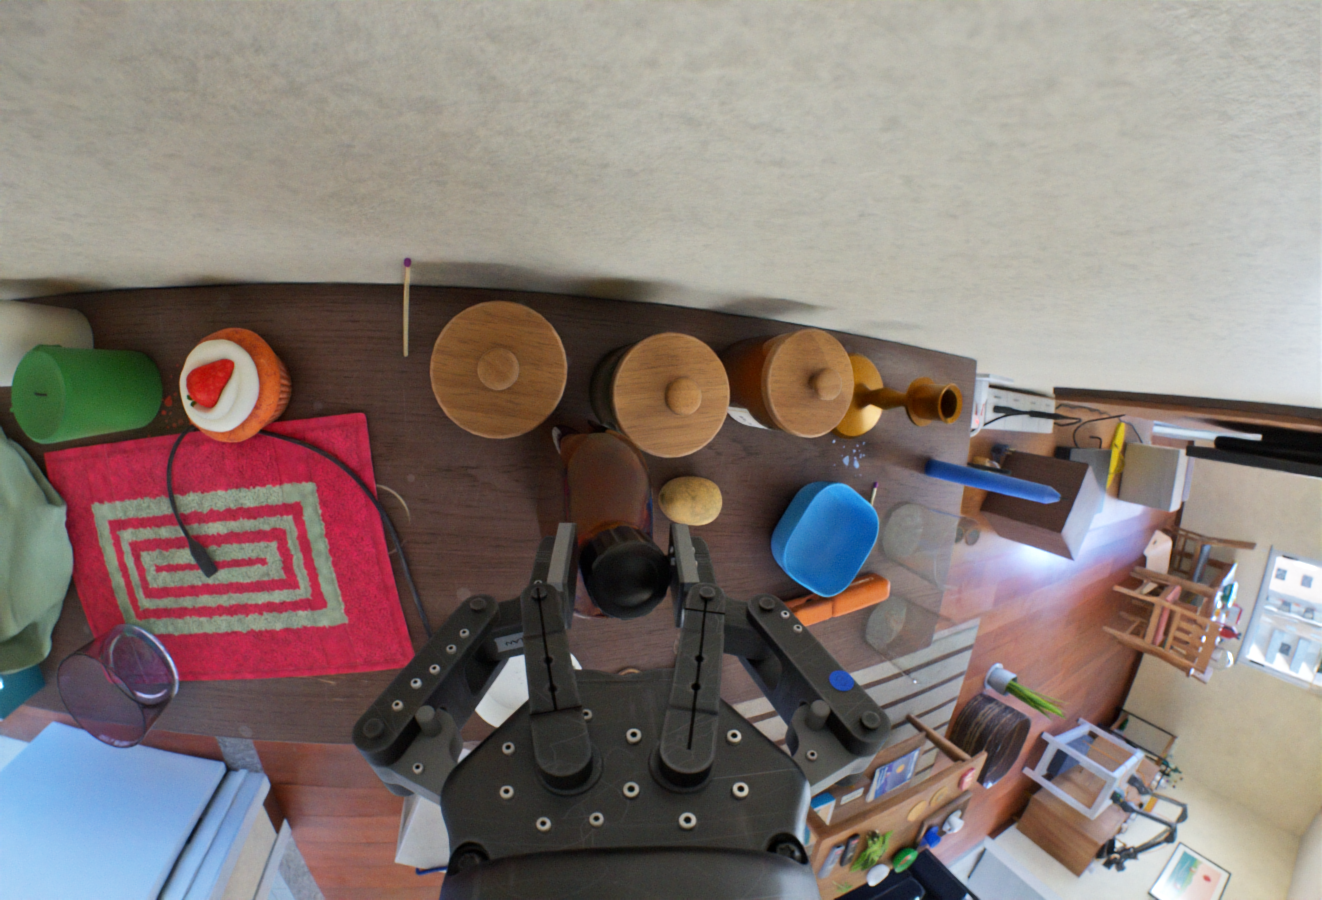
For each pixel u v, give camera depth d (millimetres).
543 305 334
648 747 93
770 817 79
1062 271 162
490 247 218
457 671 110
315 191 130
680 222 179
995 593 1951
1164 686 3157
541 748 83
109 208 99
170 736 813
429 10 59
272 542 280
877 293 265
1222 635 2212
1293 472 392
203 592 260
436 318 309
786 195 143
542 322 248
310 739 305
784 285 274
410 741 91
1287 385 247
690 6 62
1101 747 3027
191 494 251
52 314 165
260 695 286
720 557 418
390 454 310
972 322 306
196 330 242
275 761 946
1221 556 2824
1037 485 368
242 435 228
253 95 70
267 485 274
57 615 201
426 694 98
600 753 91
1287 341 147
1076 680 2741
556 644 113
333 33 59
